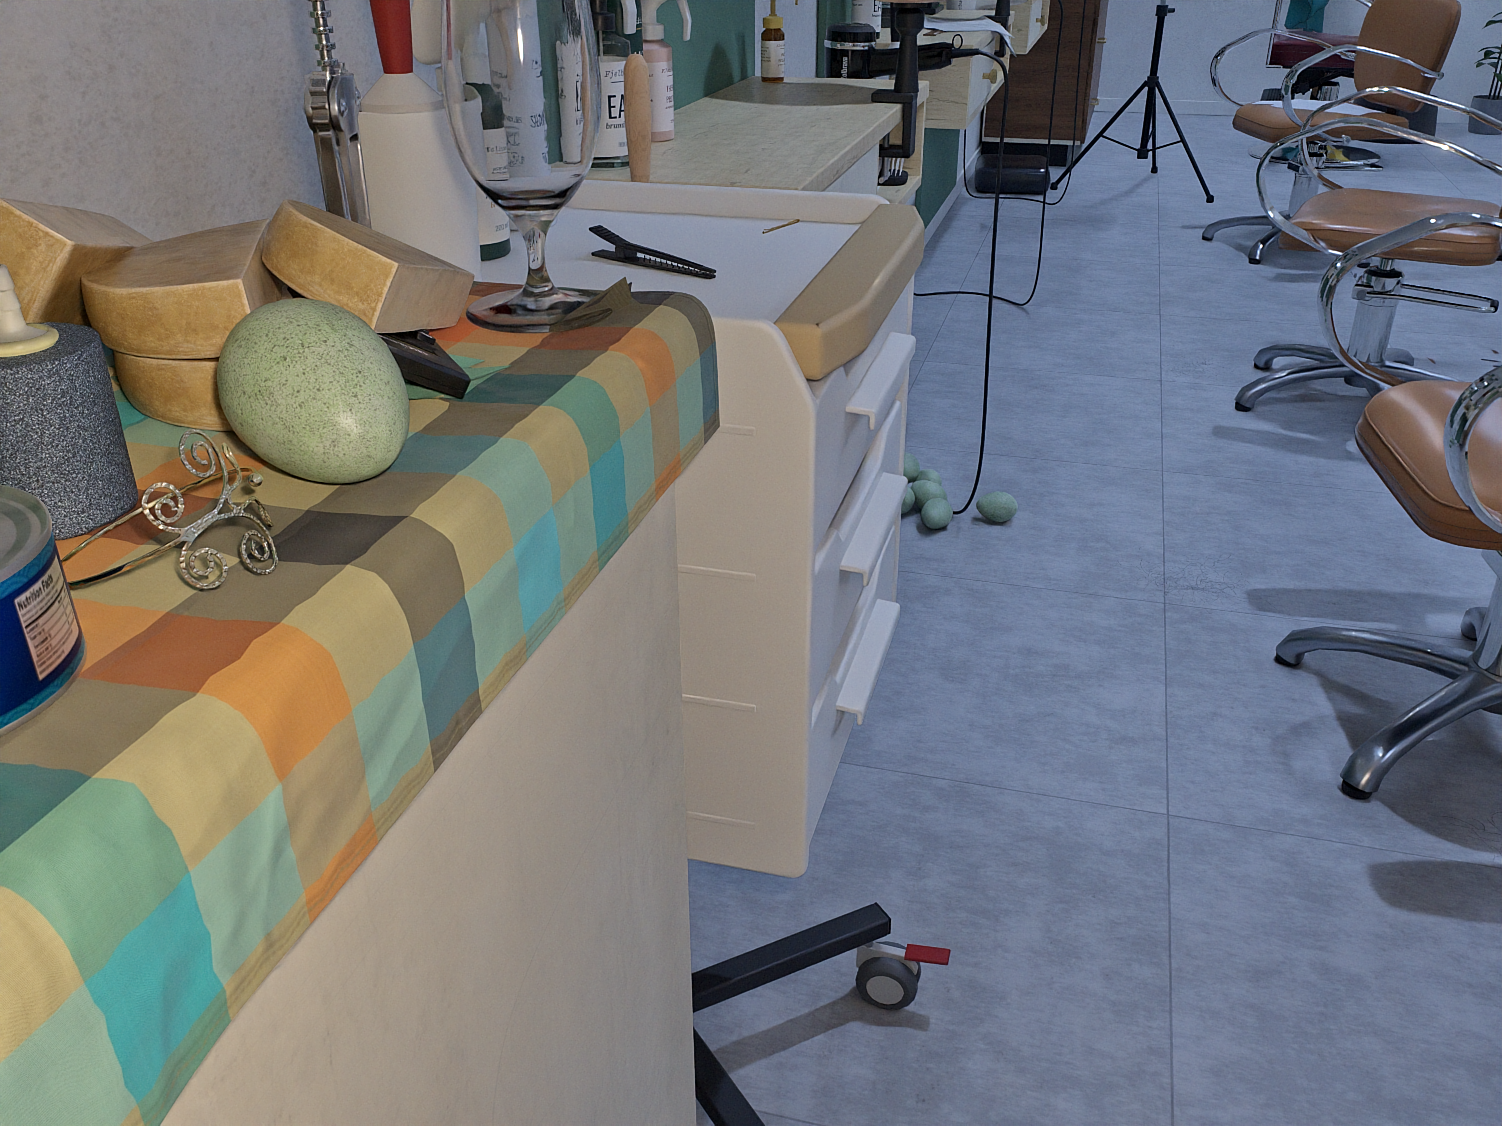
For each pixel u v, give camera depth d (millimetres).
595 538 539
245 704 332
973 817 1706
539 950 592
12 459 394
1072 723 1899
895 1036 1378
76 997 272
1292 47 5641
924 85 2040
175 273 485
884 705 1944
